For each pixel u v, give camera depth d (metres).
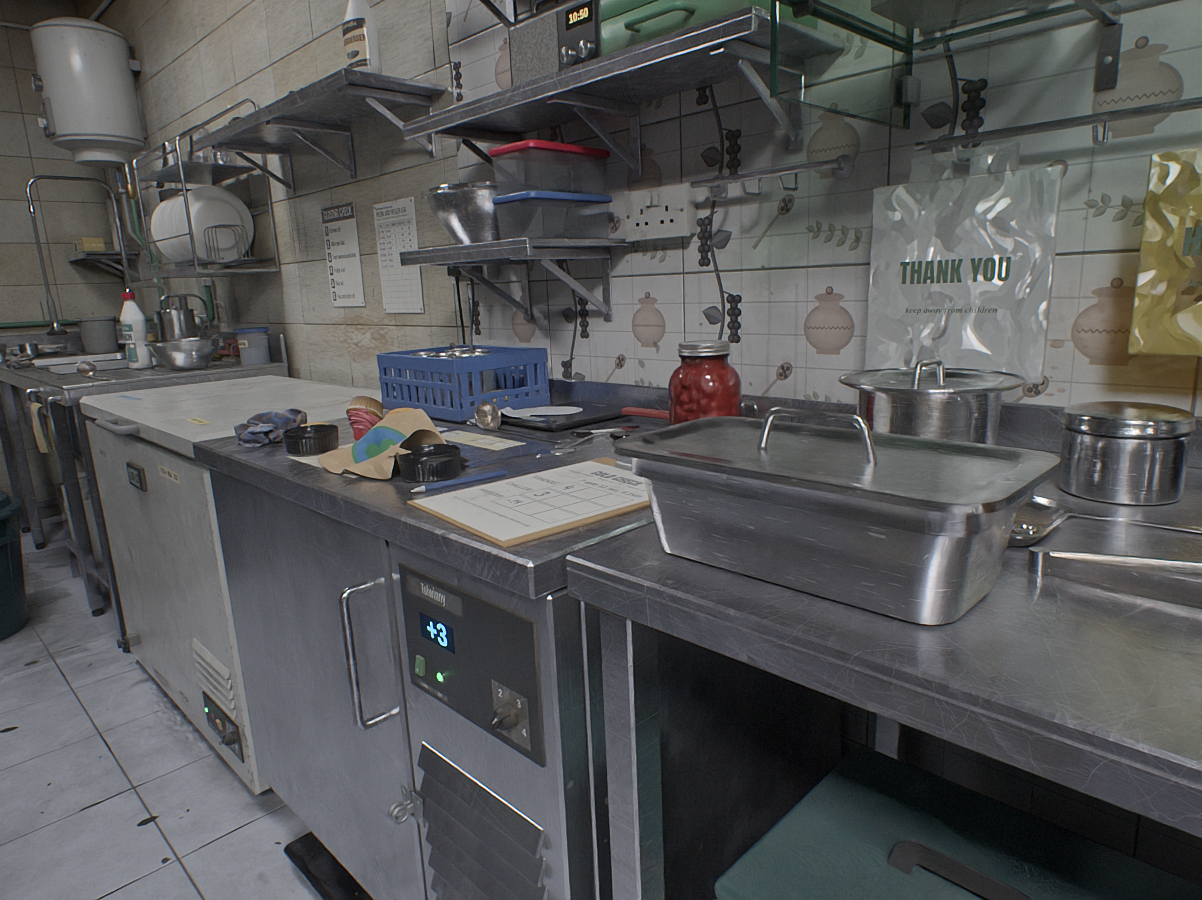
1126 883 0.785
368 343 2.280
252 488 1.294
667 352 1.455
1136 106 0.882
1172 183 0.811
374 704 1.098
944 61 1.017
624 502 0.895
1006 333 0.948
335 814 1.301
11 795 1.766
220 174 2.641
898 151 1.081
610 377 1.577
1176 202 0.811
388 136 1.998
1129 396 0.939
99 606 2.751
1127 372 0.936
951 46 1.008
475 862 0.968
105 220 3.955
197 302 3.289
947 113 1.026
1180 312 0.822
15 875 1.516
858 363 1.183
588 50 1.265
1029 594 0.564
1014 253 0.929
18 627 2.643
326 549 1.118
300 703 1.323
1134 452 0.742
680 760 0.957
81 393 2.258
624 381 1.551
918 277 1.015
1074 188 0.939
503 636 0.825
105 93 3.108
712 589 0.598
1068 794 1.079
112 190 3.871
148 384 2.380
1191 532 0.676
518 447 1.250
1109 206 0.918
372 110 1.948
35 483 3.885
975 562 0.510
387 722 1.078
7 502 2.605
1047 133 0.949
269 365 2.635
